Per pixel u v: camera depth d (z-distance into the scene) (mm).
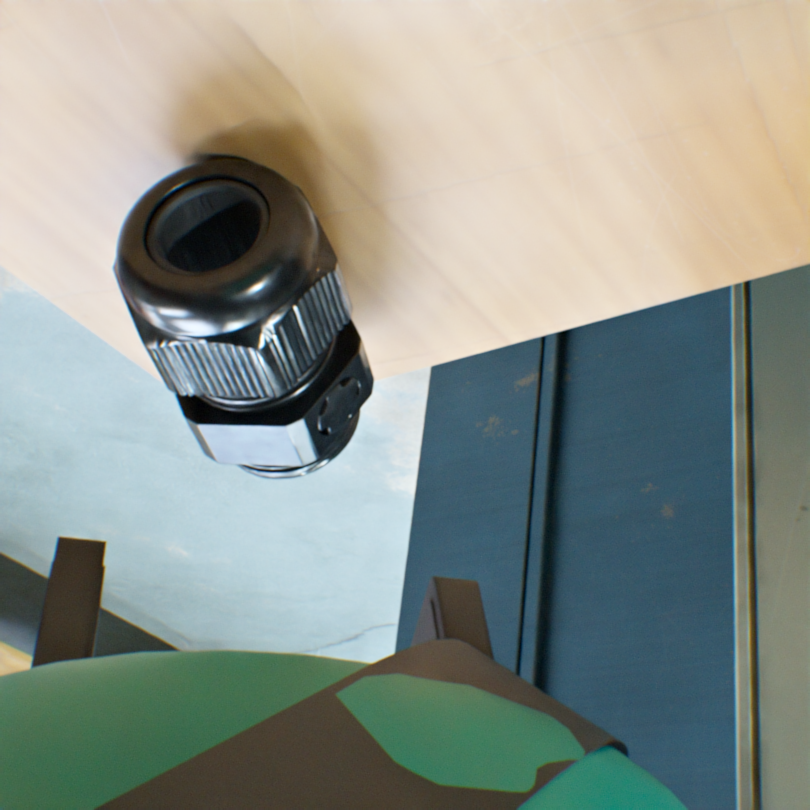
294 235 149
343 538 2226
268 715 82
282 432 164
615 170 153
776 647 178
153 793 70
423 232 167
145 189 166
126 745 78
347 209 165
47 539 2371
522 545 1027
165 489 2148
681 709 903
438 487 1103
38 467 2134
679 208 158
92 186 167
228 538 2279
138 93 152
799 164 149
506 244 167
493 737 86
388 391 1817
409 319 183
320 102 150
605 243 165
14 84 153
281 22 140
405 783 78
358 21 139
